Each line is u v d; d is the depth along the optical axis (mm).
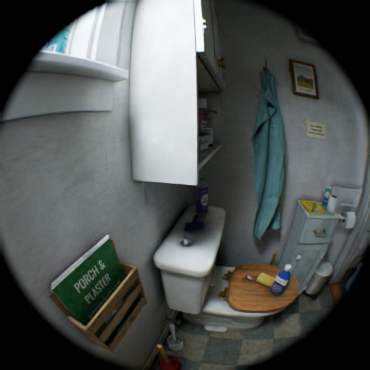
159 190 680
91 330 217
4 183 144
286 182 1011
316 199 967
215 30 517
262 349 637
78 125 283
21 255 164
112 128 385
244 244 1232
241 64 869
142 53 373
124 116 423
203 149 654
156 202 662
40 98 174
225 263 1335
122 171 446
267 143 870
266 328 807
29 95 152
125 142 444
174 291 662
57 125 234
